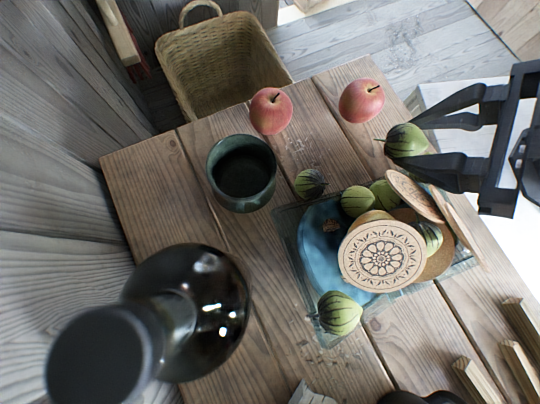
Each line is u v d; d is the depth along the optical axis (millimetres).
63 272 225
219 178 359
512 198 194
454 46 1409
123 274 321
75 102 414
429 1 1485
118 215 356
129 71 842
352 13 1433
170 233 351
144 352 88
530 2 1256
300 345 323
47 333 184
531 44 1322
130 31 935
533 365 331
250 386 310
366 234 280
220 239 353
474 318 342
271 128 352
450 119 275
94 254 281
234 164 368
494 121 251
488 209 220
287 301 336
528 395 316
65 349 87
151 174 371
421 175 272
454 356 329
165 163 376
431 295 347
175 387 321
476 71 1373
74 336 88
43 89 333
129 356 87
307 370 316
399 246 279
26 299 180
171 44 934
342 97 368
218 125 395
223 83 1208
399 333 333
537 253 455
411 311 341
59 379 85
